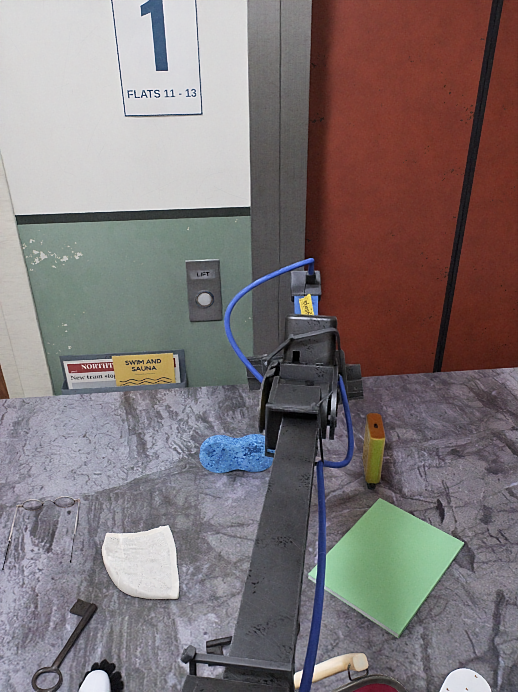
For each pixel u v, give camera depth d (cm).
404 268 165.8
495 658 88.0
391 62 138.9
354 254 162.3
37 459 126.5
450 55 139.3
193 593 97.9
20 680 85.7
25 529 110.0
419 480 120.1
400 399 144.1
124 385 151.8
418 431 133.5
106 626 93.0
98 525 110.7
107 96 121.6
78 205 132.1
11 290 138.9
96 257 138.4
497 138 150.1
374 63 138.7
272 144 127.8
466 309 174.3
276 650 30.6
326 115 143.5
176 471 123.0
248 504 114.9
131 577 98.1
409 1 132.9
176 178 131.1
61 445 130.4
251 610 33.1
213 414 139.6
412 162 151.1
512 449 128.0
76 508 114.4
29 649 89.8
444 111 145.6
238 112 125.4
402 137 147.7
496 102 145.6
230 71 121.3
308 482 45.1
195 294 144.8
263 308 147.3
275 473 46.2
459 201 157.5
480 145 150.5
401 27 135.4
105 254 138.3
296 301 71.3
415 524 108.9
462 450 127.9
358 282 166.6
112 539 104.8
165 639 91.0
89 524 110.9
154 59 118.7
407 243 162.1
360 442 130.4
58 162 127.1
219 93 123.2
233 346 69.6
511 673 86.0
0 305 142.0
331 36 135.0
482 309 174.8
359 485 119.1
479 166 153.2
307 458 48.3
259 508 114.0
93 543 107.0
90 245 136.9
